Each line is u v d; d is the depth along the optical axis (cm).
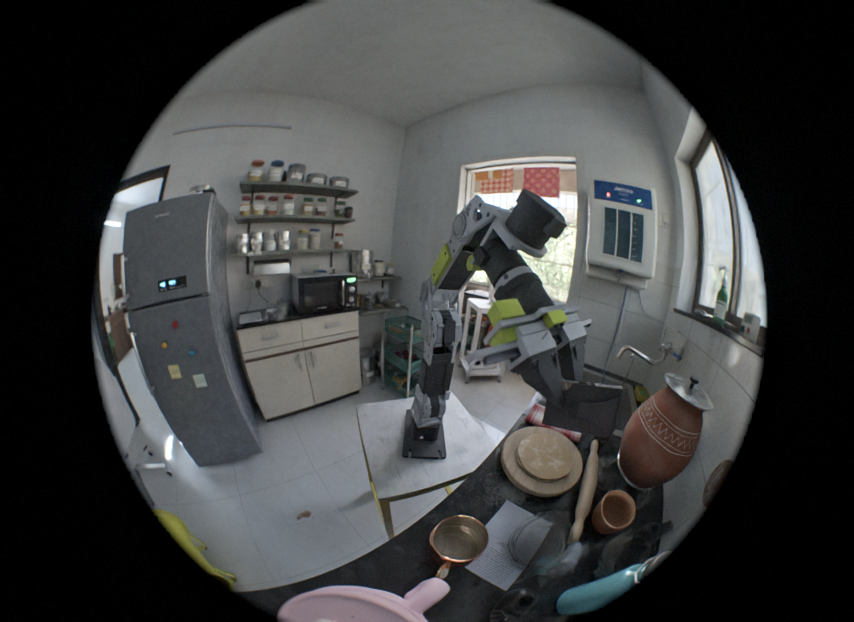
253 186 84.3
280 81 52.0
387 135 155.7
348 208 140.4
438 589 5.8
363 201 168.1
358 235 176.4
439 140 140.3
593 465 31.5
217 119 40.1
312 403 144.0
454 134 128.9
